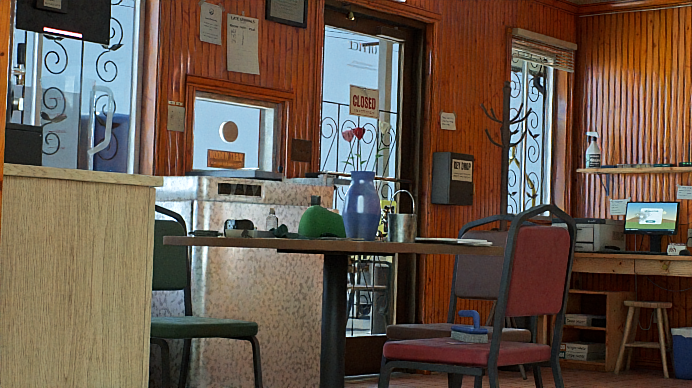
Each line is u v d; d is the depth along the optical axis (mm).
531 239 3401
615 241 8244
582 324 8078
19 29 5347
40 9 5417
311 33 6636
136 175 2647
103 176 2580
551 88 8661
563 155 8613
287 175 6469
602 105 8554
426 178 7412
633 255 7740
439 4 7504
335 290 3826
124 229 2634
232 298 4704
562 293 3589
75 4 5564
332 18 6920
